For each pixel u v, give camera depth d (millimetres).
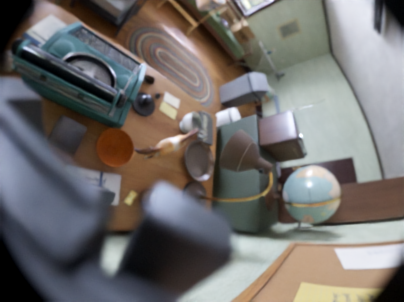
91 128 390
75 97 293
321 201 519
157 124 596
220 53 3057
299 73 3510
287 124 708
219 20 2301
